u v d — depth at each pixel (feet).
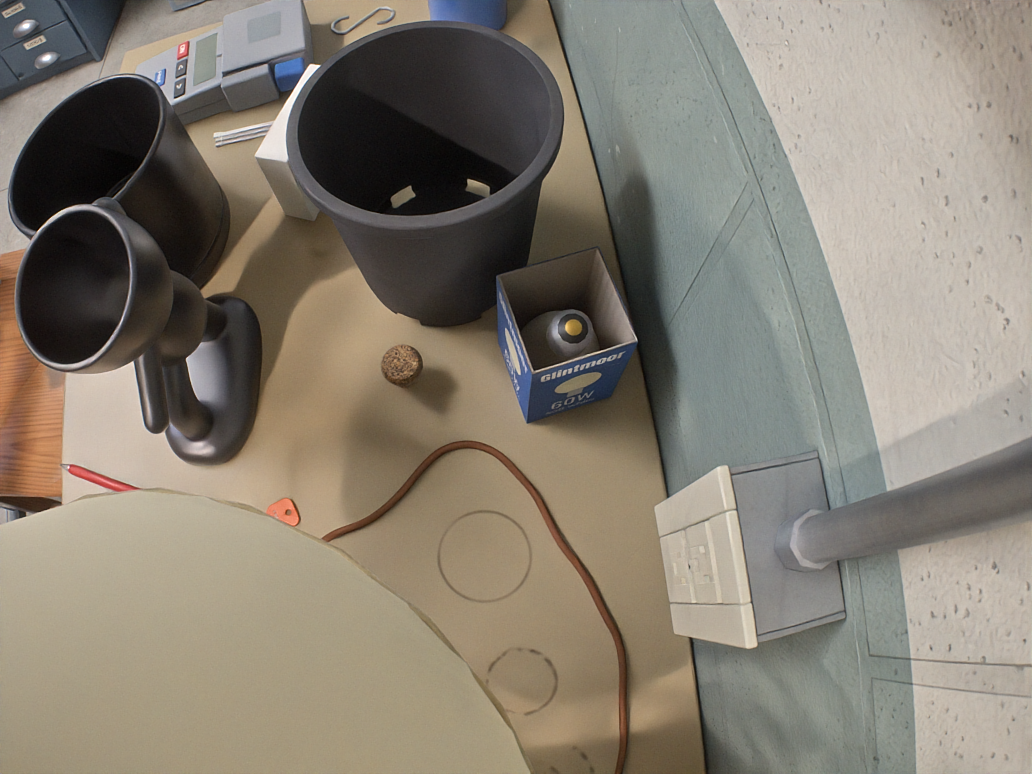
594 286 1.486
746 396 1.054
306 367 1.696
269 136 1.566
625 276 1.780
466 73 1.426
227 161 1.895
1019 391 0.420
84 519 0.547
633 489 1.605
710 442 1.265
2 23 4.223
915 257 0.548
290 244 1.802
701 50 0.965
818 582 0.761
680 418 1.452
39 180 1.436
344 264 1.782
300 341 1.717
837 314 0.724
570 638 1.502
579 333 1.329
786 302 0.859
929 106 0.469
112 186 1.751
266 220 1.827
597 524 1.581
